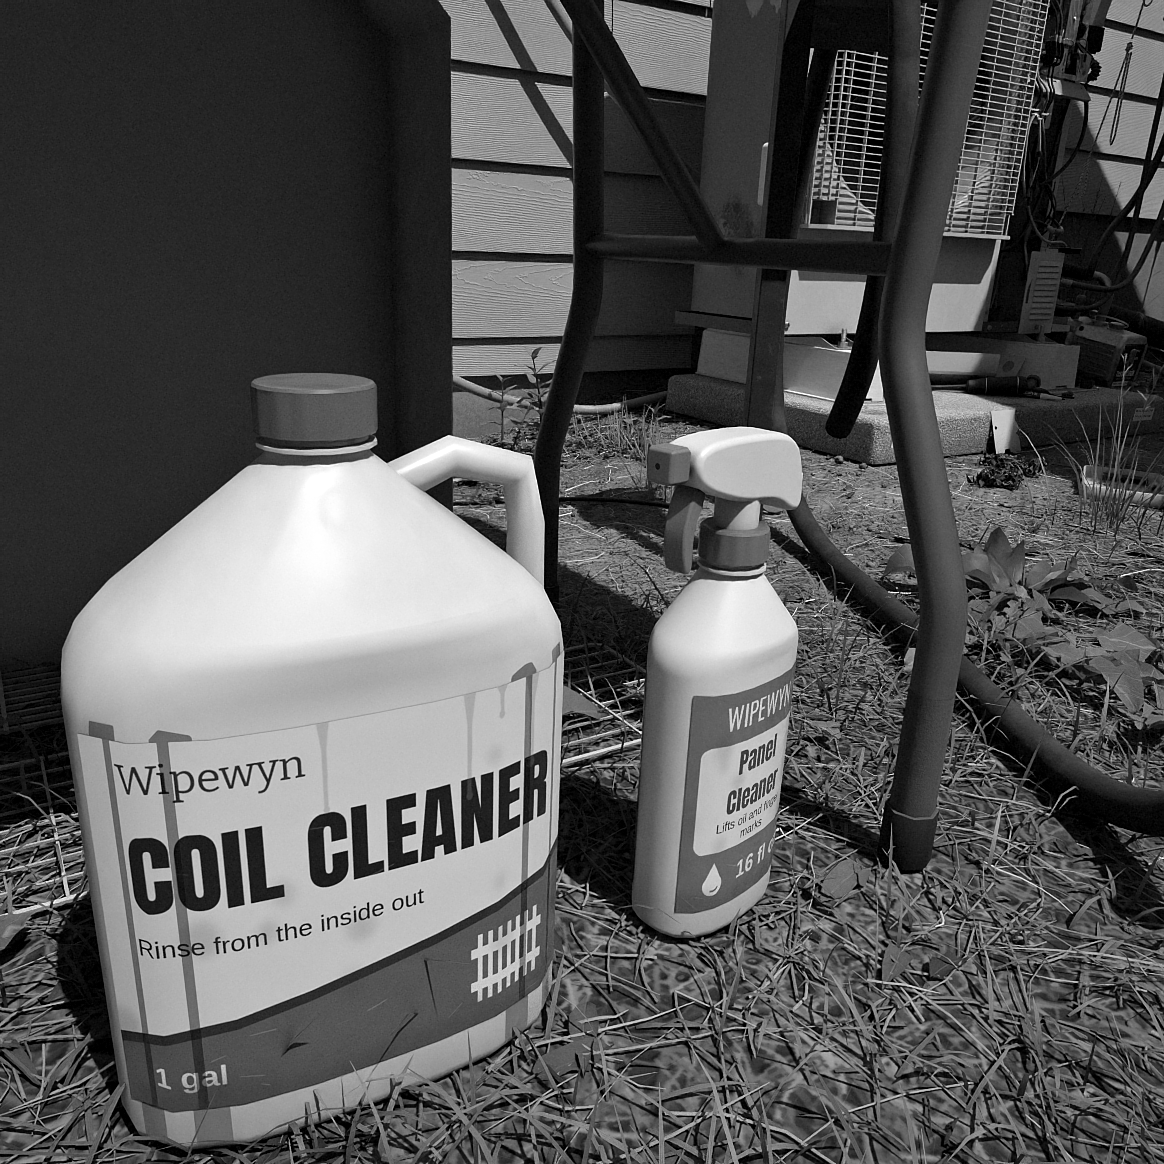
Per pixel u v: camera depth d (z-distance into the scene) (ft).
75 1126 1.287
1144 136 10.301
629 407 7.104
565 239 7.079
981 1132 1.275
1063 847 2.000
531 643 1.236
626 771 2.218
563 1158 1.271
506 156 6.653
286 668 1.057
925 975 1.622
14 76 2.190
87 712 1.050
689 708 1.518
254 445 2.716
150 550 1.161
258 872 1.130
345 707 1.111
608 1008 1.527
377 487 1.158
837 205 5.697
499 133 6.589
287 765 1.101
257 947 1.161
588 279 2.546
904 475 1.744
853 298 6.187
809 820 2.028
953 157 1.611
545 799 1.337
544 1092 1.370
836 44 3.516
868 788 2.170
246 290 2.584
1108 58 9.635
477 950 1.324
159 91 2.346
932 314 6.619
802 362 6.270
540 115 6.713
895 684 2.668
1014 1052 1.471
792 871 1.862
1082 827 2.070
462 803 1.234
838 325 6.188
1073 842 2.018
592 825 2.003
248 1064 1.209
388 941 1.242
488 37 6.357
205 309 2.544
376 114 2.625
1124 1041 1.474
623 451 5.745
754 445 1.463
